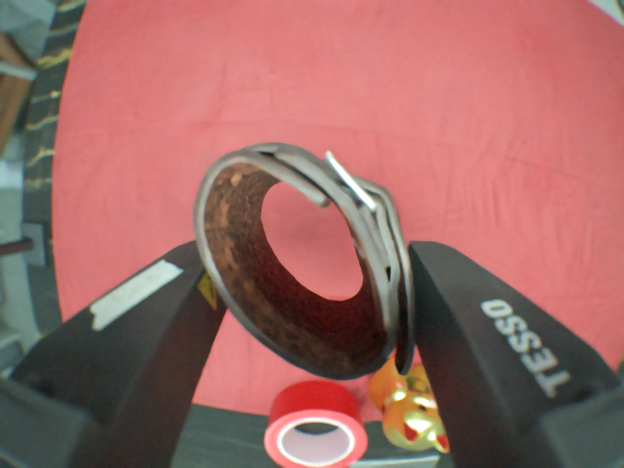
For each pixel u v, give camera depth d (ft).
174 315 0.192
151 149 0.874
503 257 0.917
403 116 0.851
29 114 0.843
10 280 3.636
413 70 0.825
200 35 0.809
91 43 0.799
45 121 0.852
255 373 0.993
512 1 0.751
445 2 0.773
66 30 0.782
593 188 0.867
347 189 0.318
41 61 0.802
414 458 1.032
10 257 3.562
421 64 0.820
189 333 0.216
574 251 0.910
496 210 0.892
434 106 0.843
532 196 0.881
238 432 1.050
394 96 0.841
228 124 0.862
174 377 0.181
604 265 0.918
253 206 0.399
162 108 0.851
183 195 0.897
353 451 0.857
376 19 0.797
